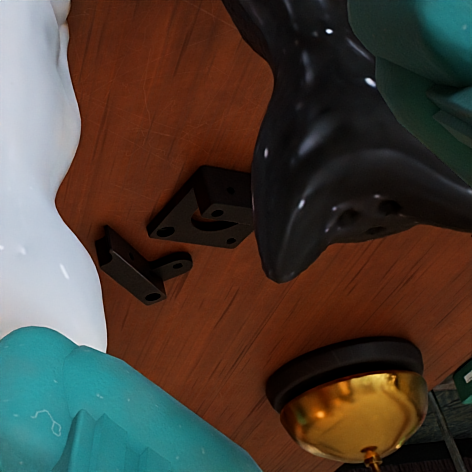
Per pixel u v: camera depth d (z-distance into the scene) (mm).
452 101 54
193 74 260
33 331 77
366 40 61
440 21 52
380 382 440
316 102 137
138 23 239
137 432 73
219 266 364
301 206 136
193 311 396
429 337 465
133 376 76
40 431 68
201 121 279
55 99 193
